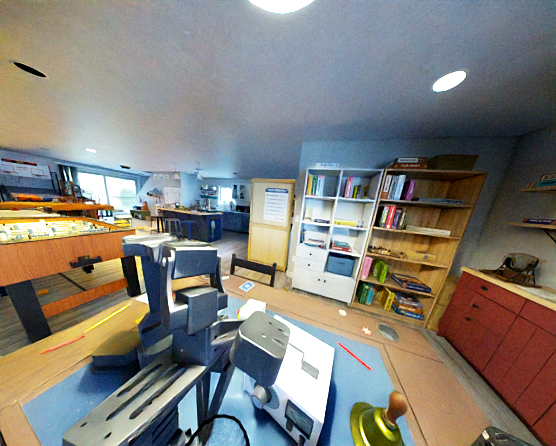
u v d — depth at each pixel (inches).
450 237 51.68
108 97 53.01
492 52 26.49
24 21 28.21
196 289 5.70
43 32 30.51
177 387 3.89
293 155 97.67
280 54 32.56
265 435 11.88
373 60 31.55
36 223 56.52
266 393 12.41
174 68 38.65
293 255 90.78
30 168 169.50
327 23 25.92
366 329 24.30
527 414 29.21
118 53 35.18
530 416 28.70
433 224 62.83
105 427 2.93
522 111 38.96
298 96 44.90
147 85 45.66
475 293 45.16
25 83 47.40
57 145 122.97
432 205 55.52
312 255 71.50
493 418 32.13
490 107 39.50
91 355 16.26
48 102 58.39
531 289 34.15
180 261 5.22
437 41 26.32
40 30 30.07
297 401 10.54
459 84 34.23
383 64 32.13
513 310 35.41
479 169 54.89
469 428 12.98
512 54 26.16
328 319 26.00
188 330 4.49
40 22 28.45
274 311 26.73
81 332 18.76
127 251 10.80
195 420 12.32
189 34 29.91
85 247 44.17
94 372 14.61
